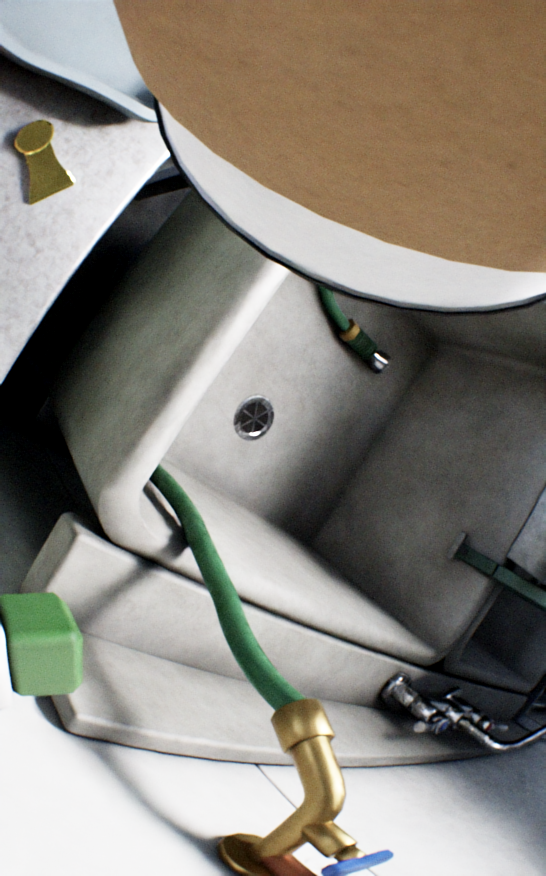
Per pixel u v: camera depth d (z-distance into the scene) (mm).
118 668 392
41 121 256
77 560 396
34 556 551
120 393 466
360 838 340
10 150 258
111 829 220
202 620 479
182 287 492
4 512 605
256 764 412
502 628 1250
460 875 300
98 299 1186
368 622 630
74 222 301
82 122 276
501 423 852
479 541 789
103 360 554
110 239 1156
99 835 206
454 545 766
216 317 405
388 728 624
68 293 1148
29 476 824
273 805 350
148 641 455
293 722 283
